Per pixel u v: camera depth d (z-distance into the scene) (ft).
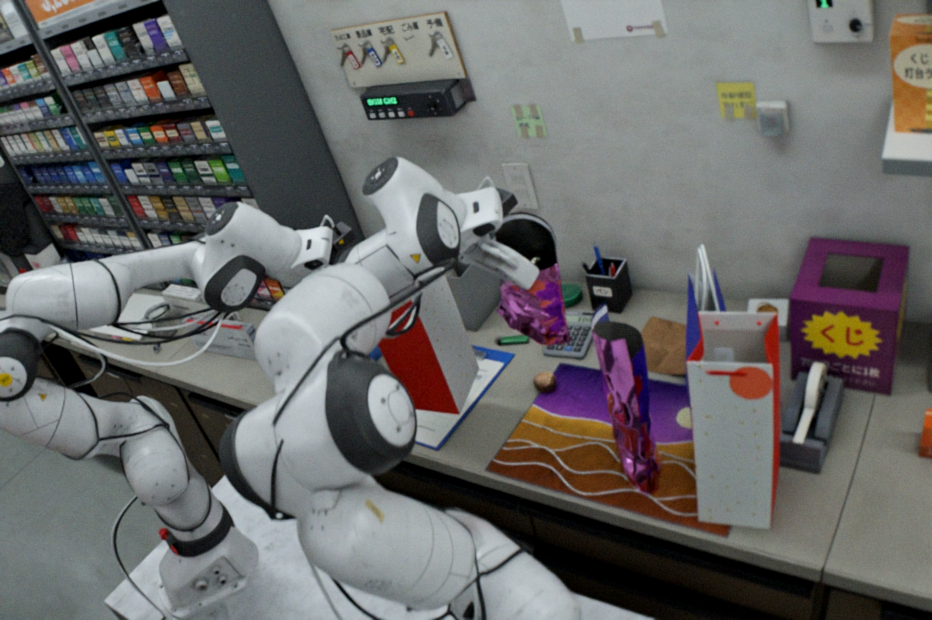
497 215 3.604
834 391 3.857
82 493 11.059
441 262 3.145
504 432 5.181
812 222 4.375
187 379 7.446
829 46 3.687
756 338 3.484
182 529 4.784
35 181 10.041
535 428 5.075
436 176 6.584
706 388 3.394
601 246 5.784
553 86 5.246
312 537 2.465
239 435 2.643
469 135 6.062
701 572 4.150
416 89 5.910
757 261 4.845
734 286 5.097
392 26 5.864
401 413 2.354
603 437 4.737
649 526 4.081
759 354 3.527
